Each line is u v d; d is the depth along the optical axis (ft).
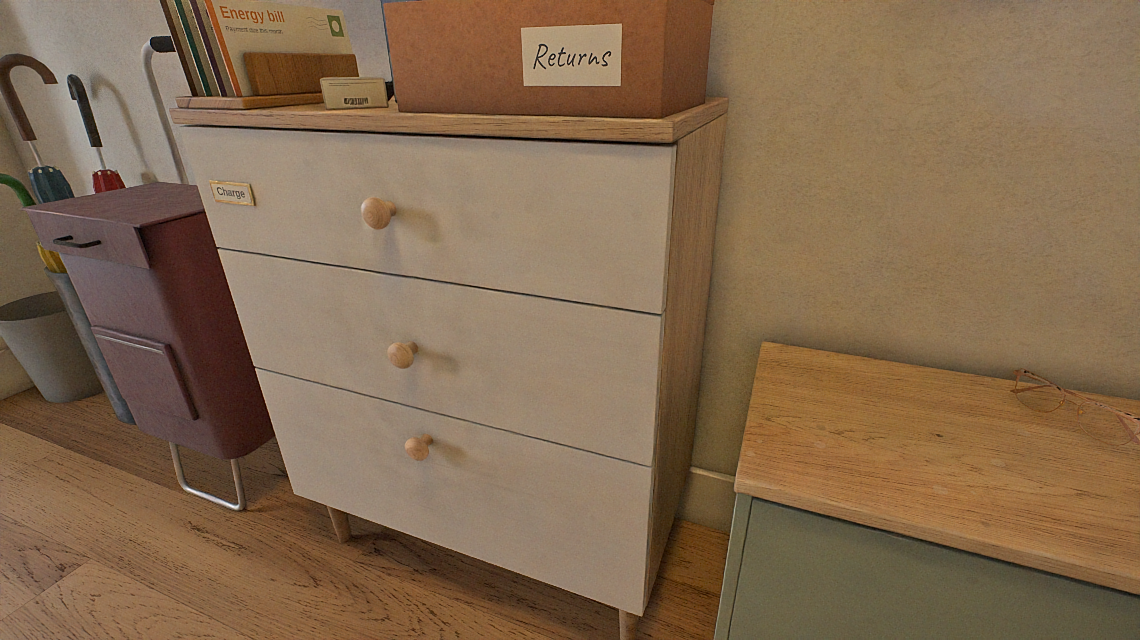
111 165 4.658
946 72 2.271
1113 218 2.258
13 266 5.214
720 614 2.362
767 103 2.570
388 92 2.567
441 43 1.777
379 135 1.993
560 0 1.576
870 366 2.705
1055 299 2.452
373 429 2.733
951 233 2.501
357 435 2.805
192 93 2.267
